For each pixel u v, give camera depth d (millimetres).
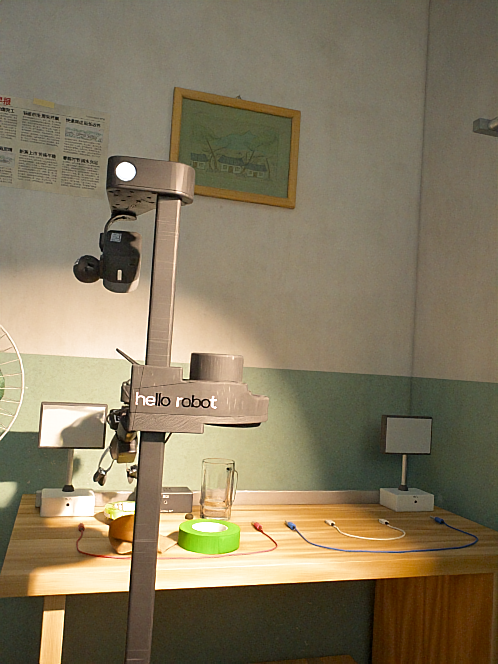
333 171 2081
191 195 928
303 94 2057
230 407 914
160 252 912
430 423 1887
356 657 2046
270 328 1995
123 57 1881
